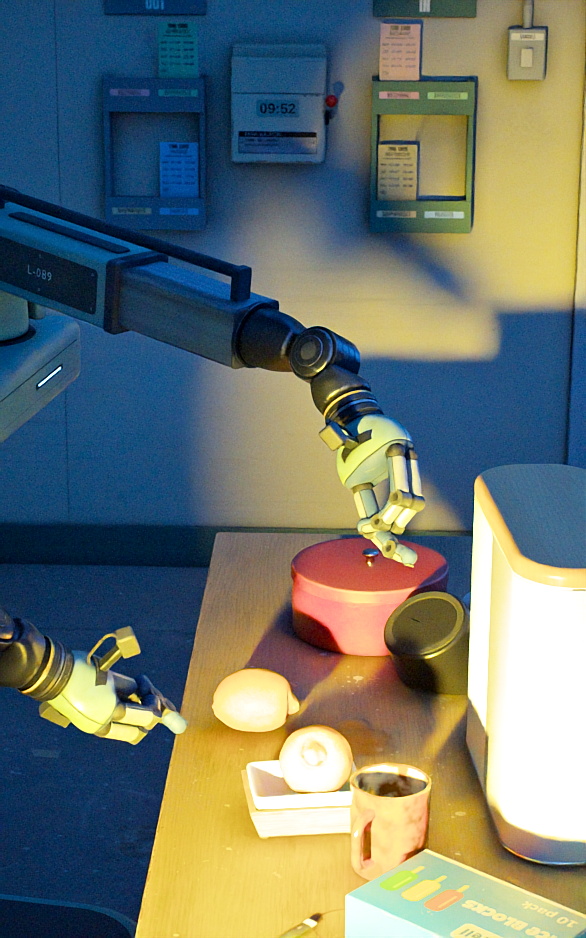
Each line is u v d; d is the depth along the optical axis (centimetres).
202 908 206.6
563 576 205.3
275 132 457.7
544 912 194.4
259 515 498.6
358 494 225.6
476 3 460.6
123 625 467.8
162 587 489.6
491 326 482.6
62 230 256.4
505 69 464.7
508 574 212.3
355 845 207.1
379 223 469.2
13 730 416.6
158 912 205.8
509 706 213.8
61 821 380.8
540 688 209.6
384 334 484.1
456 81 460.9
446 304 481.4
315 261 479.4
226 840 219.7
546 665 208.6
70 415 492.7
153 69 467.5
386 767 215.2
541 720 210.5
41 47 466.8
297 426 491.6
